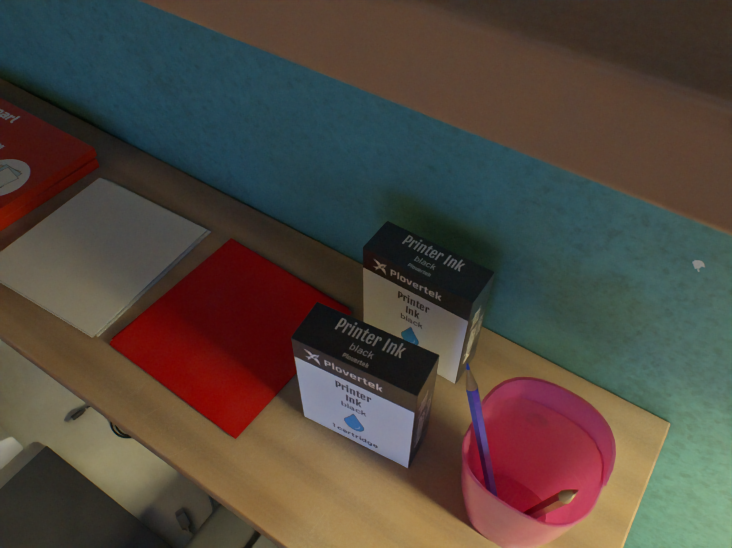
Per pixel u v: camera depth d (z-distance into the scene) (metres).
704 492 0.543
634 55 0.083
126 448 1.058
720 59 0.083
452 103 0.100
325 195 0.574
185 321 0.563
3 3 0.680
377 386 0.408
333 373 0.426
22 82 0.785
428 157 0.467
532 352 0.549
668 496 0.578
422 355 0.411
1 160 0.671
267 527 0.452
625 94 0.082
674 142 0.083
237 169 0.631
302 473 0.478
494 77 0.092
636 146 0.086
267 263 0.608
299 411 0.511
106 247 0.620
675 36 0.086
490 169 0.440
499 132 0.098
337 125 0.501
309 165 0.558
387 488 0.471
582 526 0.454
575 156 0.093
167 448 0.490
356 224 0.576
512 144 0.098
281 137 0.554
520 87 0.091
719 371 0.443
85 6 0.595
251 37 0.116
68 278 0.594
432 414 0.510
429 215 0.510
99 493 0.987
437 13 0.091
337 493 0.468
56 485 0.995
